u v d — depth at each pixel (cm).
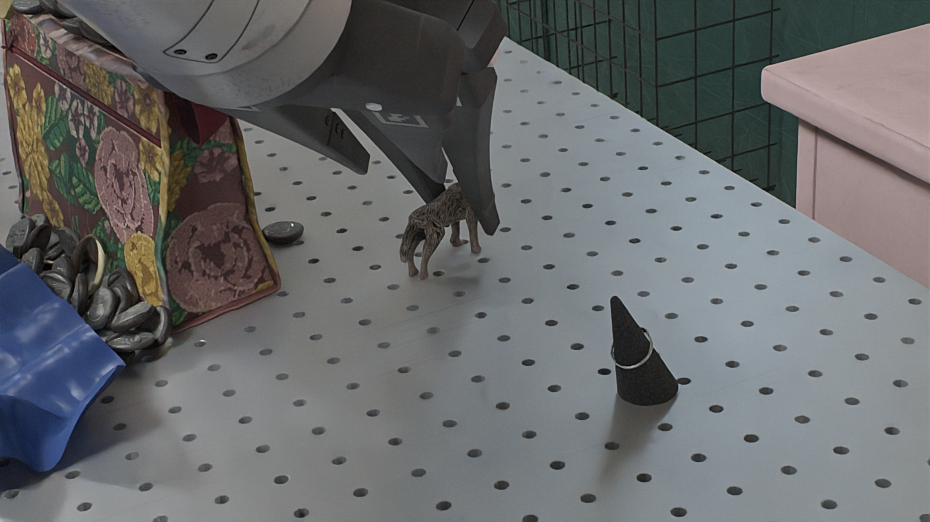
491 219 72.1
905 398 58.6
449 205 71.5
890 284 66.9
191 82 41.7
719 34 158.6
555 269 71.0
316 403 62.0
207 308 69.9
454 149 66.8
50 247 77.0
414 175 70.7
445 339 65.9
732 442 56.9
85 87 70.6
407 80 47.1
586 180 80.1
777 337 63.6
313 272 73.0
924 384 59.3
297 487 56.7
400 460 57.7
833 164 87.7
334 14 42.6
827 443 56.3
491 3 60.5
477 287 70.1
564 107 90.0
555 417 59.5
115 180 69.5
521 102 91.4
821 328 63.9
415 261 73.1
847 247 70.5
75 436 61.4
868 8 131.9
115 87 67.6
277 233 76.1
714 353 62.9
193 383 64.4
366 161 63.4
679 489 54.5
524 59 98.5
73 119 72.4
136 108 66.1
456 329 66.6
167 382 64.8
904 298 65.6
